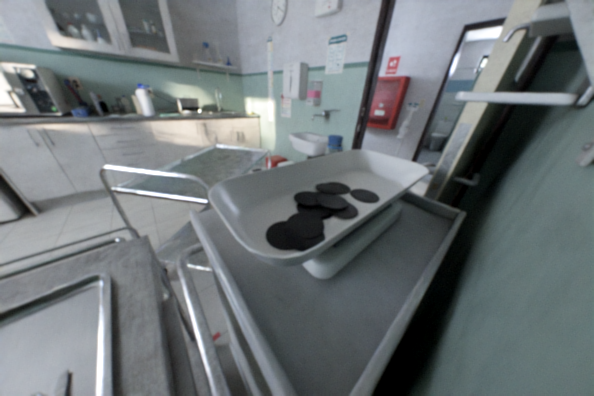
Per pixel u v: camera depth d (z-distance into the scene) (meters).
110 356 0.261
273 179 0.426
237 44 2.751
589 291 0.086
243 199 0.379
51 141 1.609
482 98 0.310
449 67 2.401
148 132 2.052
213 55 2.613
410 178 0.517
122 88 2.165
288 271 0.329
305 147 1.698
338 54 1.573
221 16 2.495
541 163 0.290
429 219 0.504
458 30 2.252
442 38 2.379
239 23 2.606
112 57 2.022
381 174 0.591
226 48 2.681
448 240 0.378
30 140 1.560
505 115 0.951
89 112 1.819
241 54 2.795
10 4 1.549
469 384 0.133
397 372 0.402
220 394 0.223
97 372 0.258
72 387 0.244
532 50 0.660
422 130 2.832
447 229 0.467
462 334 0.195
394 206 0.462
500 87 0.465
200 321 0.293
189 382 0.307
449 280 0.458
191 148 2.407
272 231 0.322
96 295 0.351
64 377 0.247
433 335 0.300
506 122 0.955
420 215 0.519
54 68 1.811
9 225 1.615
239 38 2.714
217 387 0.228
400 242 0.414
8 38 1.600
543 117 0.581
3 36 1.582
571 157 0.194
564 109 0.363
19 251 1.378
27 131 1.508
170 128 2.170
